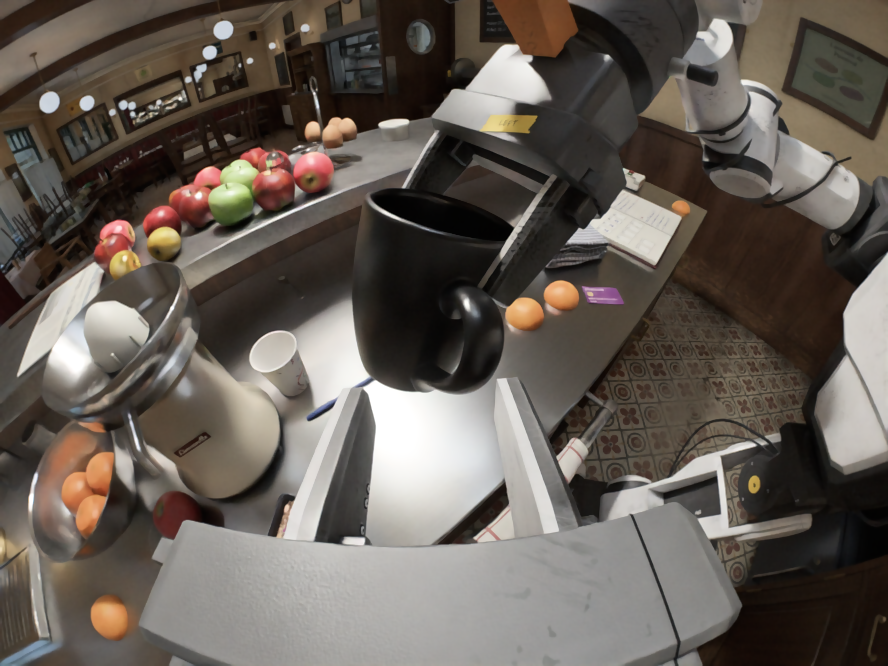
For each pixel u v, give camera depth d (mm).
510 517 375
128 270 355
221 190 423
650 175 1819
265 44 5162
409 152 677
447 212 190
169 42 3634
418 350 155
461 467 395
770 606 447
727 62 137
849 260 210
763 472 322
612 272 673
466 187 991
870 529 345
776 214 1228
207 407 288
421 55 2251
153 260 422
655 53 96
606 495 605
